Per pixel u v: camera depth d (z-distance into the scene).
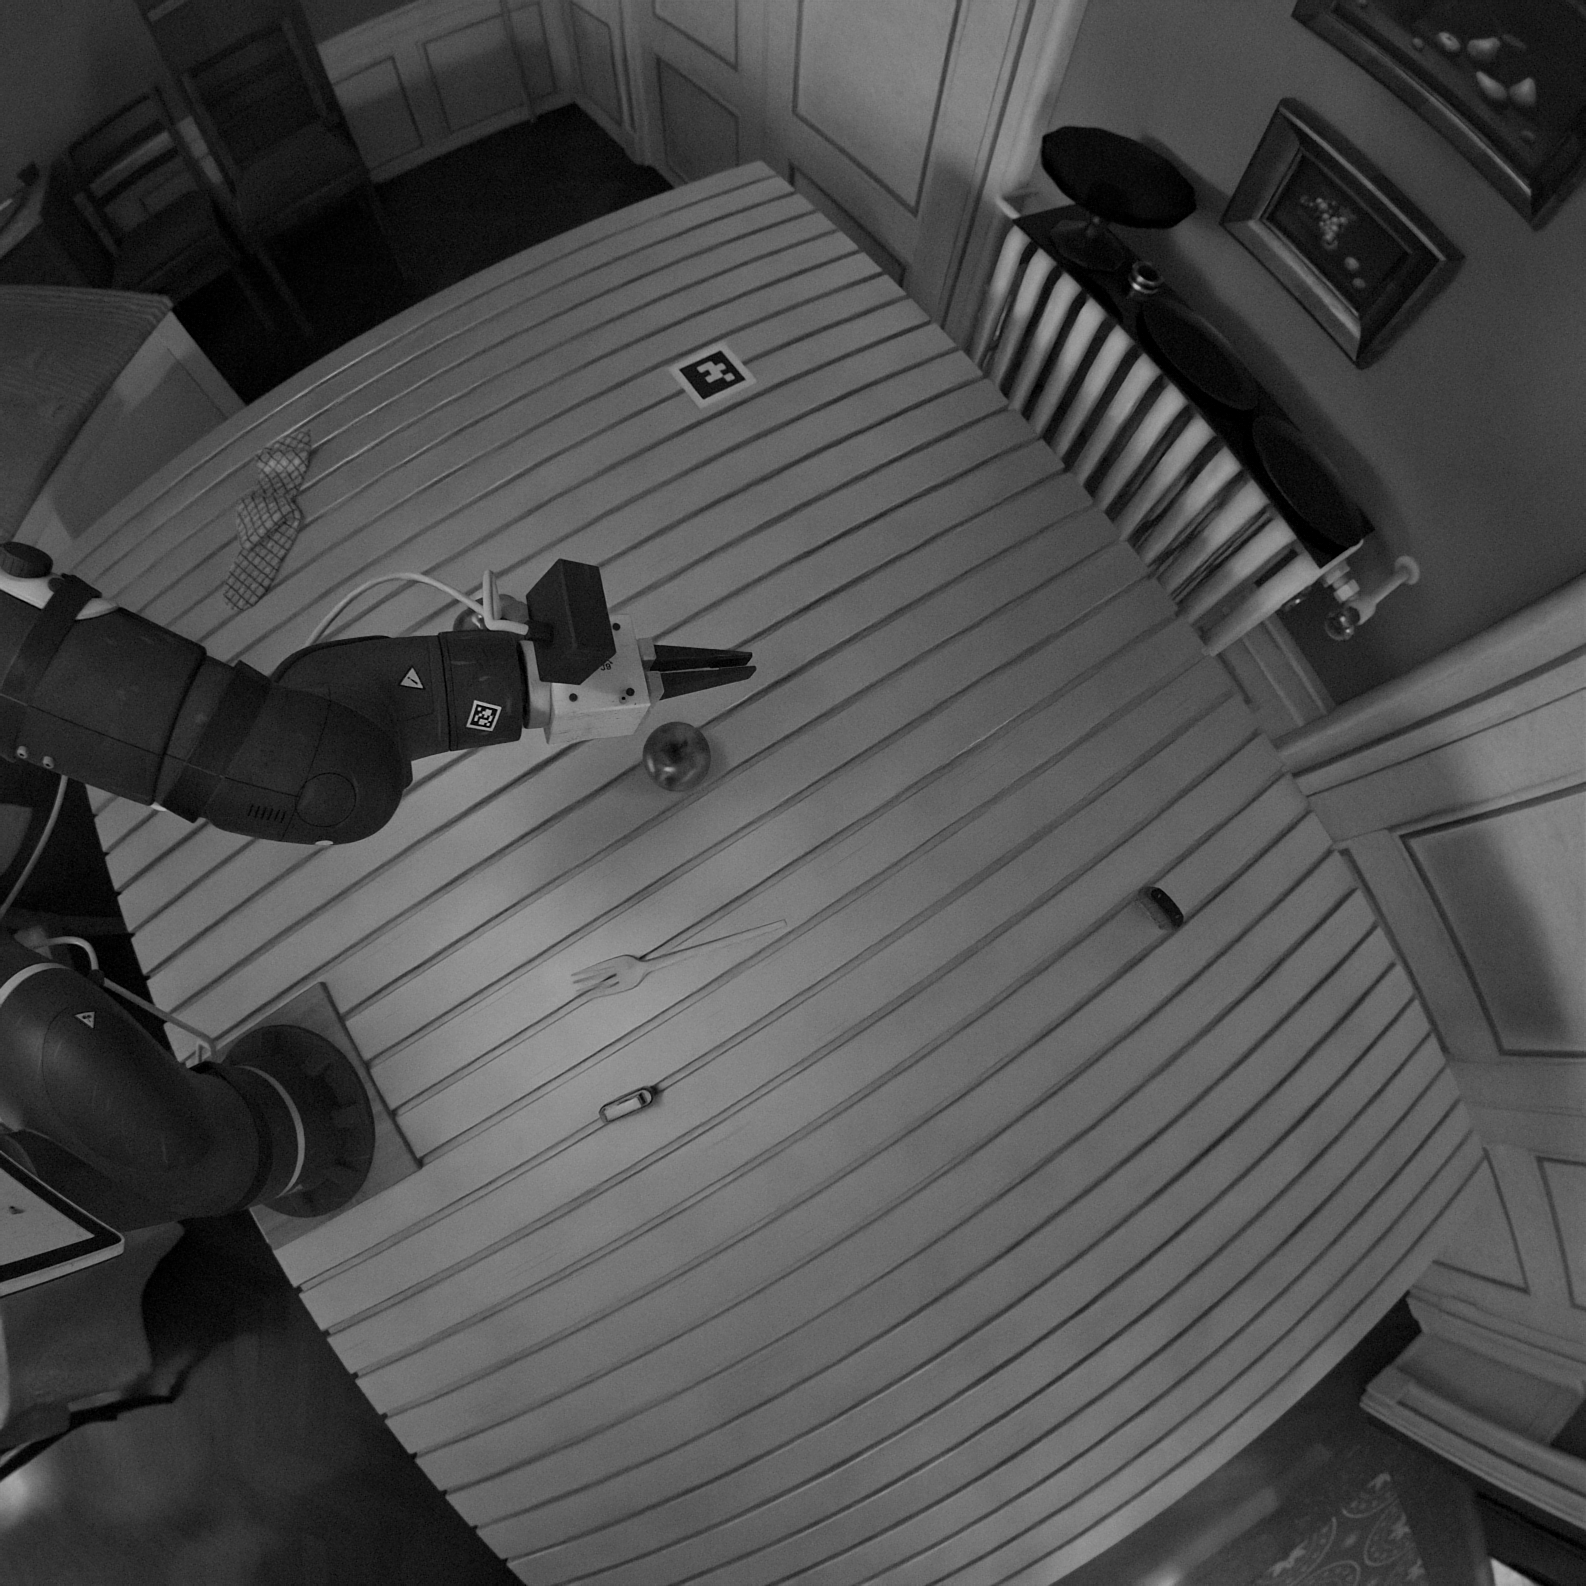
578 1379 0.665
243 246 1.914
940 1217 0.720
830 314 0.952
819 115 1.337
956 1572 0.622
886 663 0.842
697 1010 0.756
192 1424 1.270
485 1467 0.631
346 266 2.028
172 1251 1.388
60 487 0.908
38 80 0.866
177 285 1.946
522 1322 0.676
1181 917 0.749
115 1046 0.397
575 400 0.905
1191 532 1.033
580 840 0.787
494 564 0.851
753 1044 0.751
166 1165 0.415
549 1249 0.696
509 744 0.806
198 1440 1.259
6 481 0.839
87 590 0.274
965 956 0.790
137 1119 0.392
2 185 1.076
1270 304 0.808
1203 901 0.813
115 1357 0.960
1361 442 0.809
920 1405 0.672
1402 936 1.166
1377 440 0.784
